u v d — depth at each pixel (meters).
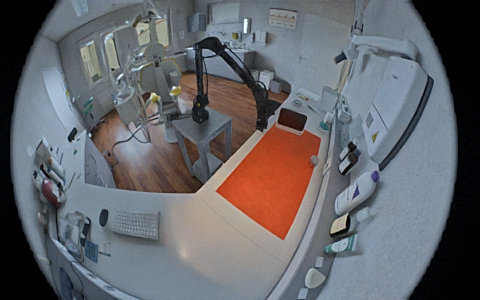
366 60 0.559
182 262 0.371
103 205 0.452
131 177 1.441
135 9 1.618
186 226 0.474
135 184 1.381
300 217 0.502
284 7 1.790
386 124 0.208
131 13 1.615
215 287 0.316
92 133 2.070
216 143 1.901
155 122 2.239
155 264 0.341
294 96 1.296
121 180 1.387
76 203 0.385
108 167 1.307
